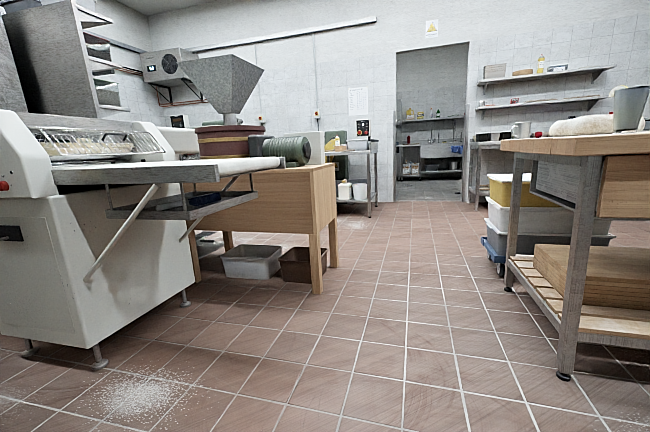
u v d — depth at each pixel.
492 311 1.607
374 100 4.497
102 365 1.333
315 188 1.754
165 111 5.554
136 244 1.455
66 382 1.265
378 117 4.534
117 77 4.724
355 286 1.966
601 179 0.981
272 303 1.803
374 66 4.394
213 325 1.609
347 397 1.104
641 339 1.038
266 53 4.794
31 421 1.090
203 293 1.985
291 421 1.020
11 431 1.056
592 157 0.959
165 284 1.626
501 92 4.032
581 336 1.087
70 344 1.277
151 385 1.218
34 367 1.369
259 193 1.839
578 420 0.982
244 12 4.748
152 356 1.389
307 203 1.765
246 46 4.860
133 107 4.986
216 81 1.868
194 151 2.315
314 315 1.650
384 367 1.240
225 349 1.410
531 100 3.774
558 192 1.266
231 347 1.419
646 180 0.920
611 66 3.480
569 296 1.068
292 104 4.859
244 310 1.743
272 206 1.834
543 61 3.734
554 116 3.931
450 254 2.437
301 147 1.801
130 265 1.427
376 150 4.132
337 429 0.985
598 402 1.042
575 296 1.061
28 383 1.274
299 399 1.105
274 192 1.809
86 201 1.236
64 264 1.176
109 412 1.103
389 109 4.466
